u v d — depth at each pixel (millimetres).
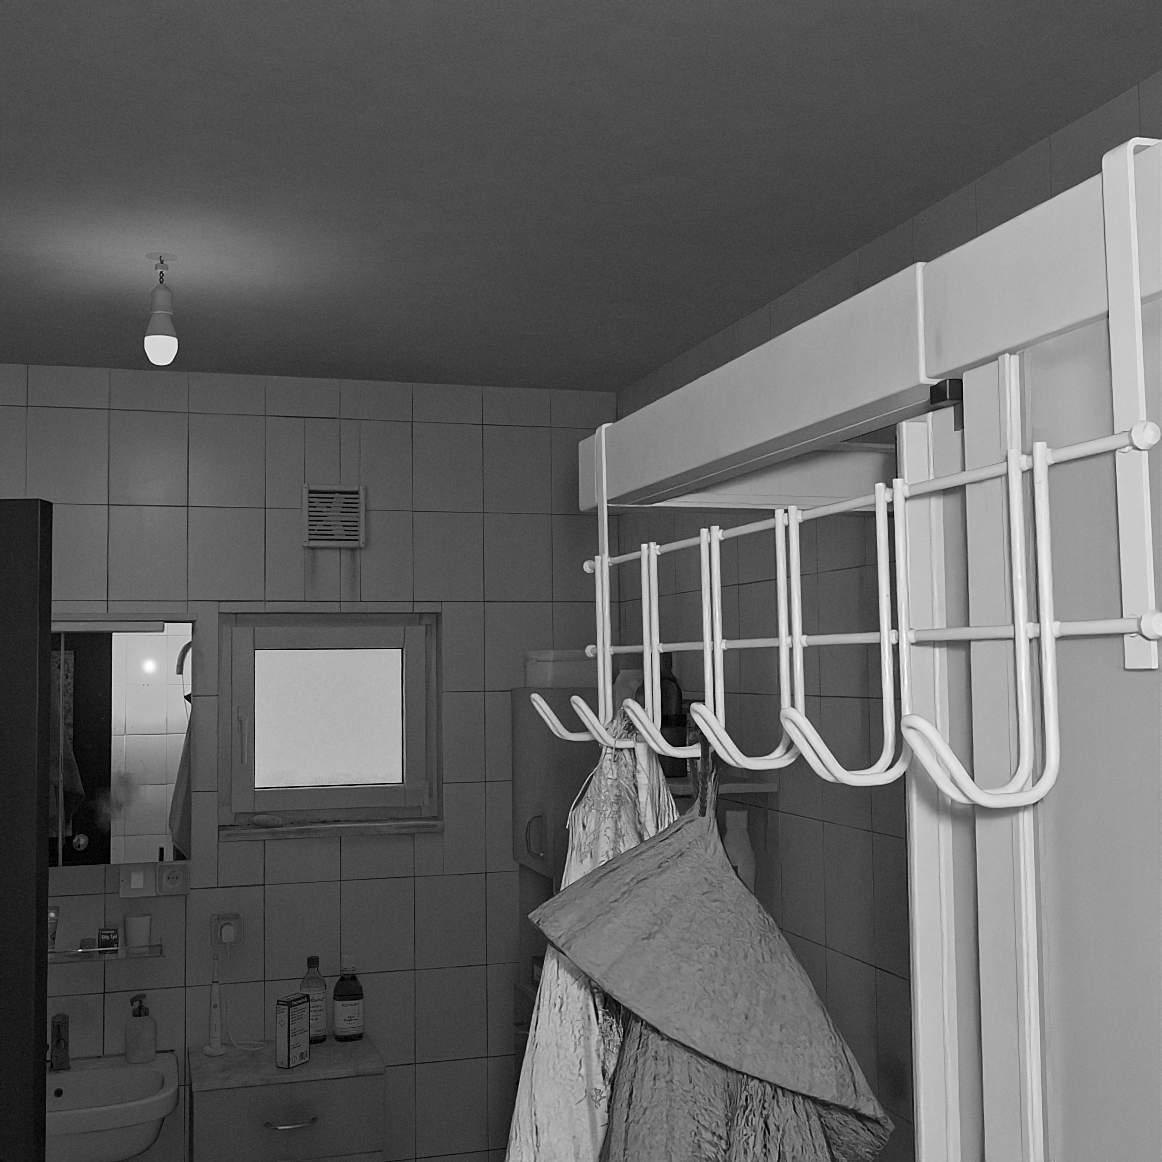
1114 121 1988
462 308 3117
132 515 3676
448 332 3338
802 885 2913
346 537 3801
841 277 2767
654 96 1970
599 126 2077
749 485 926
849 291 2735
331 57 1832
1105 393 423
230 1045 3632
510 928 3899
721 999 603
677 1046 635
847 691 2732
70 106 1981
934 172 2288
